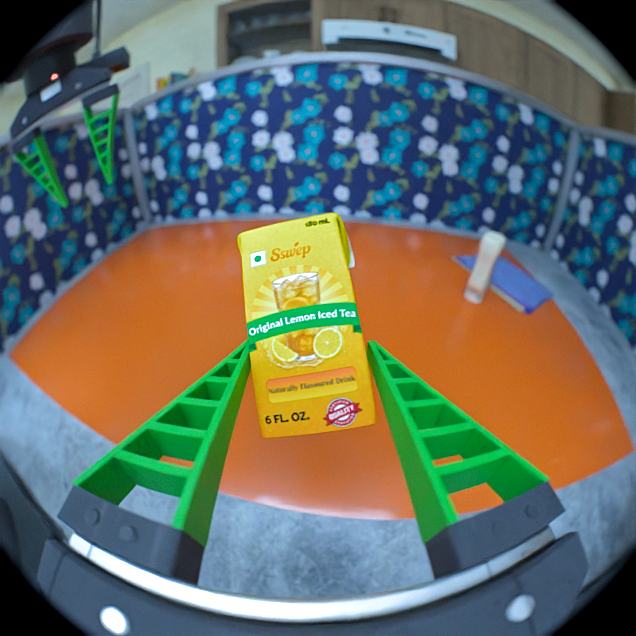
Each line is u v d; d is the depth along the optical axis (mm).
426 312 425
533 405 258
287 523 182
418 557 145
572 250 590
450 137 605
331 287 109
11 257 313
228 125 676
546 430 223
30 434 180
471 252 648
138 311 432
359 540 167
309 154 735
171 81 877
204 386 85
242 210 904
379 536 168
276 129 683
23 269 370
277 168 780
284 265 114
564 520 119
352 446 247
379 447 244
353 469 226
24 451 153
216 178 820
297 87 574
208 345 364
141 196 852
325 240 114
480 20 380
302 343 105
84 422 231
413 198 781
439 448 66
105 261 662
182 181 832
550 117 410
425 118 583
